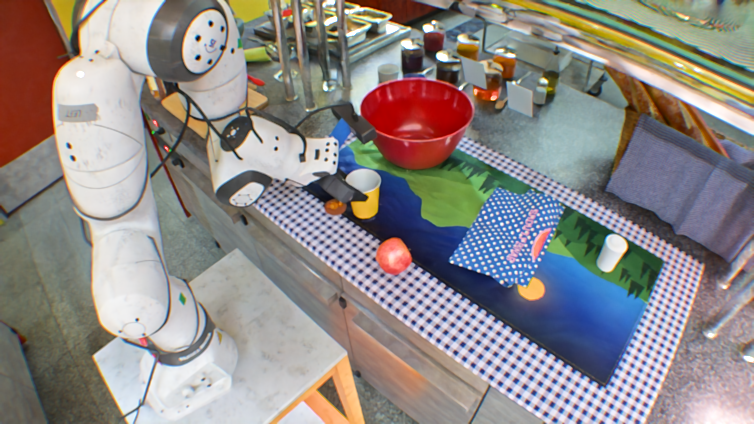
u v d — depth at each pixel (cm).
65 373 154.7
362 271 89.7
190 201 192.5
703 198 83.1
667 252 89.4
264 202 104.6
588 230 95.3
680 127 88.3
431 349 95.7
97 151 38.5
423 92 116.7
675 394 65.8
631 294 82.4
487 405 93.3
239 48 54.3
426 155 100.7
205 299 89.2
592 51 62.1
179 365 66.9
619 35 57.6
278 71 152.7
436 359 97.2
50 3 191.7
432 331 79.3
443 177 109.2
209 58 41.1
